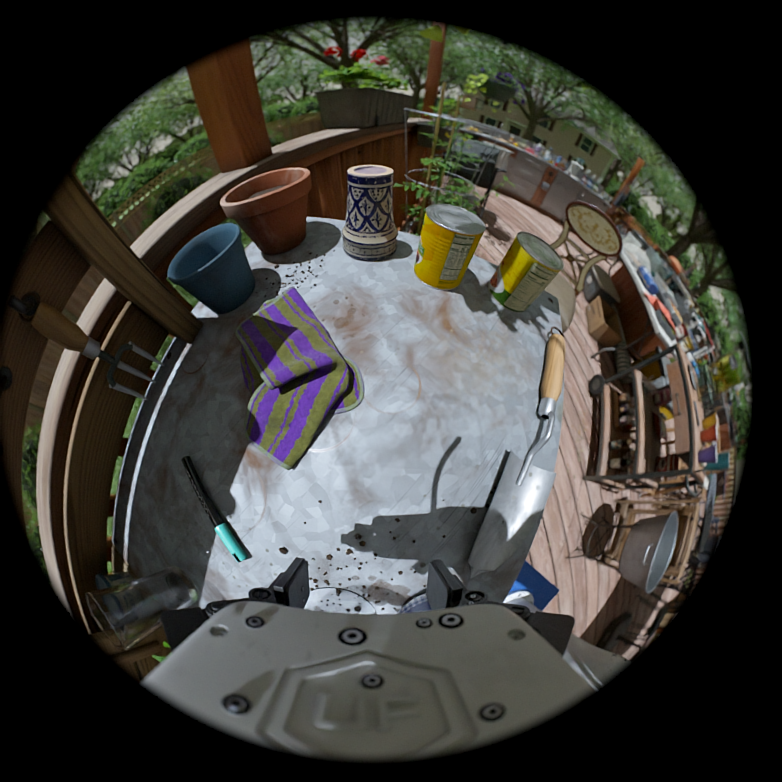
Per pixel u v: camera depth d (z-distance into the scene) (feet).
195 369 0.798
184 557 0.535
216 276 0.657
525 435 0.734
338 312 0.883
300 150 0.962
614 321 4.069
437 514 0.651
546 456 0.706
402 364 0.814
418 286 0.938
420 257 0.842
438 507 0.658
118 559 0.430
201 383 0.778
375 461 0.706
